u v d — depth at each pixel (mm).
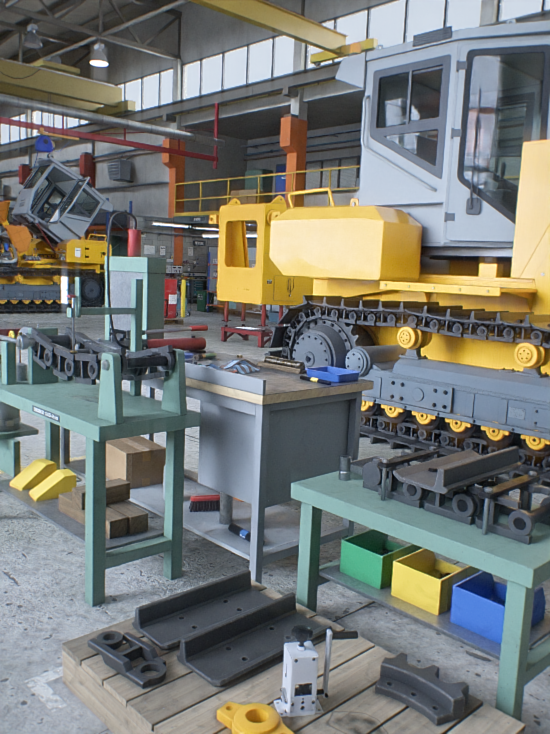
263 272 11784
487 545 2115
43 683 2247
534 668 2142
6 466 3796
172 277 23959
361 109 20545
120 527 2953
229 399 2902
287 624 2378
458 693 1942
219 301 20553
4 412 3763
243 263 13002
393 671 2059
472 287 4847
